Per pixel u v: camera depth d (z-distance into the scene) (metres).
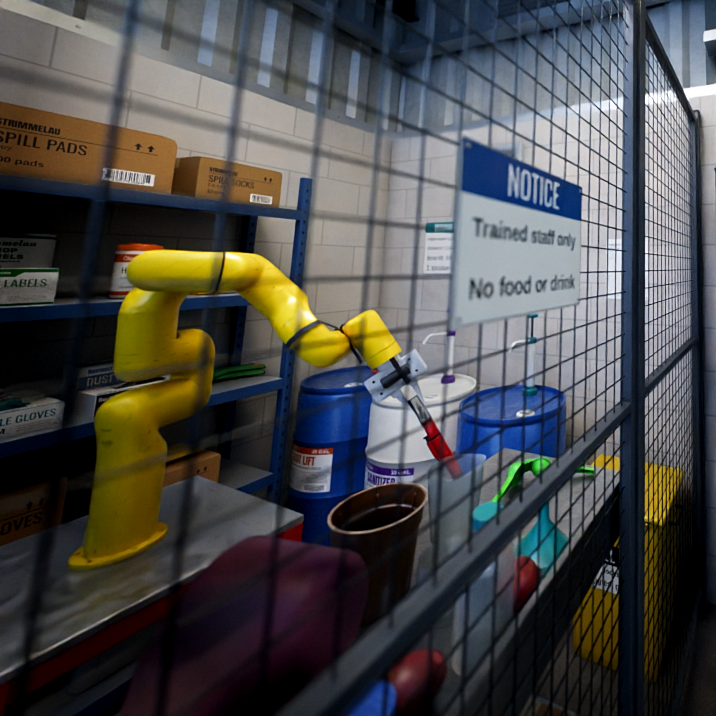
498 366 2.296
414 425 1.758
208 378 0.928
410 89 3.057
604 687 1.412
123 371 0.802
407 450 1.741
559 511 0.981
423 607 0.370
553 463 0.622
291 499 1.921
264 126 2.093
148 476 0.808
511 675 0.550
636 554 0.918
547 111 2.392
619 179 2.157
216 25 2.029
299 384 2.209
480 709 0.454
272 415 2.085
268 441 2.065
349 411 1.965
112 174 1.342
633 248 0.982
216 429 1.873
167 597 0.705
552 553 0.813
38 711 0.185
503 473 1.157
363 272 2.580
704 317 1.916
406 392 0.372
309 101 2.454
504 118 2.502
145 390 0.825
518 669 0.565
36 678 0.579
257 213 1.683
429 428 0.991
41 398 1.267
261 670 0.262
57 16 1.495
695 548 1.693
